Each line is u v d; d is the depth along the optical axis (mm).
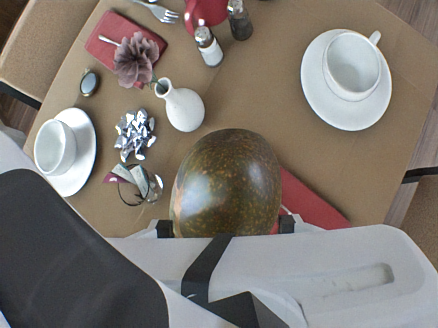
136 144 512
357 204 444
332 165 459
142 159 515
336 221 437
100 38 563
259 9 513
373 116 435
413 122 436
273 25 504
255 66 502
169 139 519
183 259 131
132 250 138
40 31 592
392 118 445
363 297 96
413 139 434
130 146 514
